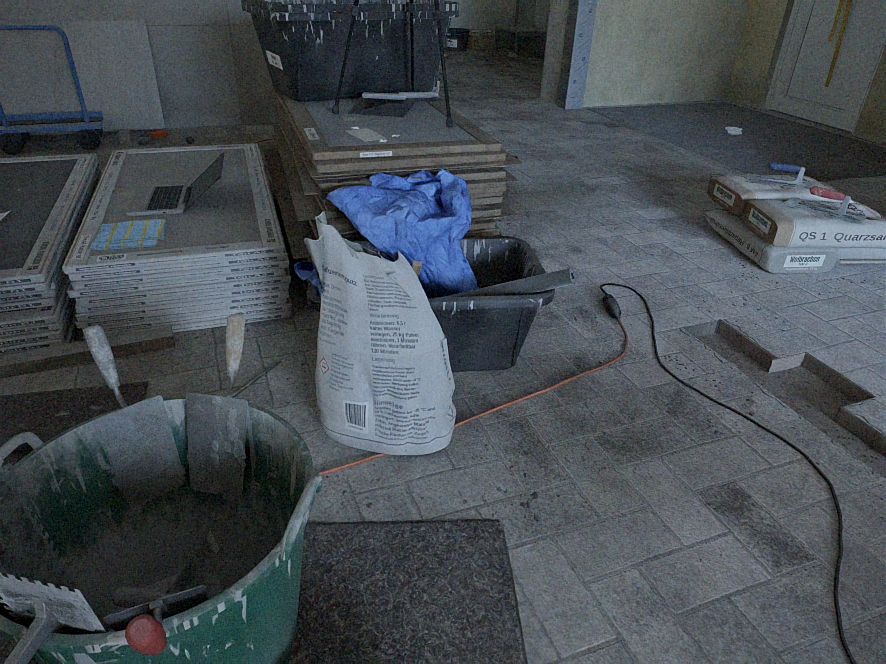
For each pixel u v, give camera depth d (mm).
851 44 4475
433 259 1814
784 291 2329
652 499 1411
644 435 1599
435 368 1375
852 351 1982
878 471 1587
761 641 1125
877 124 4318
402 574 1217
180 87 3930
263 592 842
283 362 1824
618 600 1187
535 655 1088
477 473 1463
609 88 5040
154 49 3780
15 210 2108
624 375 1826
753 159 3865
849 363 1922
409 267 1325
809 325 2116
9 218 2048
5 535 868
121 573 1133
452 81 5830
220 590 1147
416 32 2505
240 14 3852
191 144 3738
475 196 2100
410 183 1901
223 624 802
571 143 4056
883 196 3335
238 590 772
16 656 673
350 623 1125
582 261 2497
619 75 5015
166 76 3873
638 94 5165
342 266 1298
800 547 1309
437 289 1866
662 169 3624
